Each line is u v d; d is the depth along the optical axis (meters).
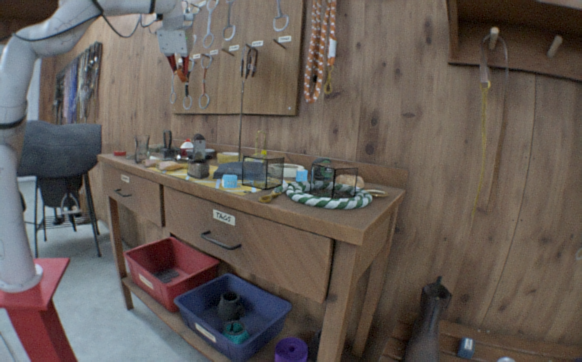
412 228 0.803
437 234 0.758
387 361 0.601
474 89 0.644
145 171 0.821
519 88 0.568
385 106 0.804
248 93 1.076
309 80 0.867
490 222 0.662
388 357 0.628
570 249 0.515
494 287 0.662
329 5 0.795
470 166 0.682
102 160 1.069
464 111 0.671
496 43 0.567
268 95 1.022
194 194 0.678
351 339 0.972
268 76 1.010
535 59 0.511
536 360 0.484
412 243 0.807
